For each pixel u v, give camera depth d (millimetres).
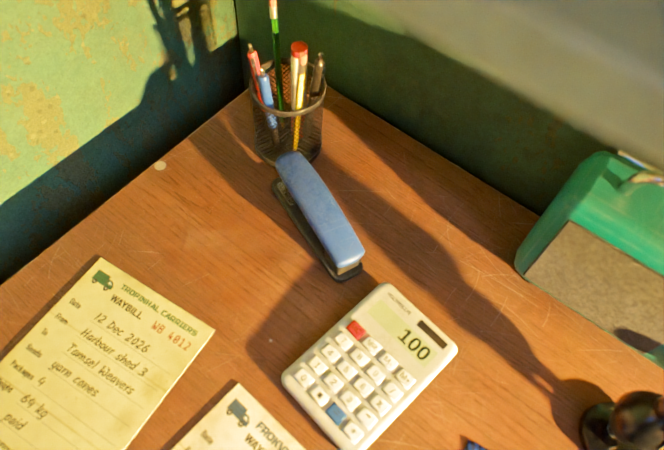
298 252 584
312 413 488
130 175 776
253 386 509
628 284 466
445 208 625
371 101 698
